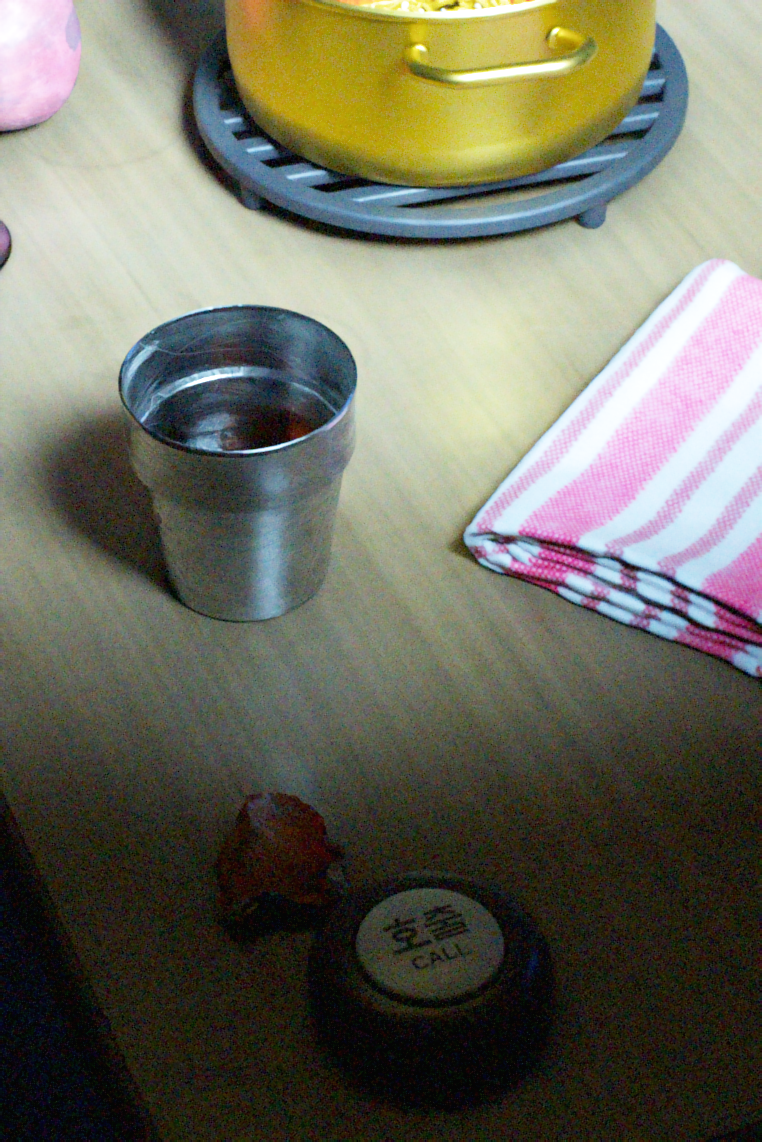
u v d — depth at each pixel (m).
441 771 0.904
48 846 0.890
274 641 0.952
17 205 1.146
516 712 0.922
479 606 0.959
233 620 0.959
